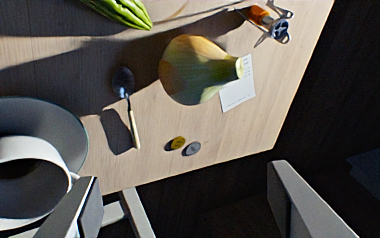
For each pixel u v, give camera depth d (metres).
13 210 0.361
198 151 0.541
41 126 0.365
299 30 0.489
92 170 0.453
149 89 0.419
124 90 0.398
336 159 2.722
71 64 0.352
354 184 2.683
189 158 0.540
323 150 2.518
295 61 0.526
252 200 2.362
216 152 0.566
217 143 0.553
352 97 2.261
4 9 0.295
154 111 0.445
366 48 2.001
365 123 2.587
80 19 0.330
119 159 0.465
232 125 0.544
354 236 0.123
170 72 0.351
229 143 0.569
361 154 2.879
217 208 2.253
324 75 1.957
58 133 0.378
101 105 0.399
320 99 2.088
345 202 2.508
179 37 0.366
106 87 0.388
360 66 2.092
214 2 0.392
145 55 0.388
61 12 0.318
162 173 0.529
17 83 0.337
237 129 0.557
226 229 2.134
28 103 0.334
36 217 0.359
